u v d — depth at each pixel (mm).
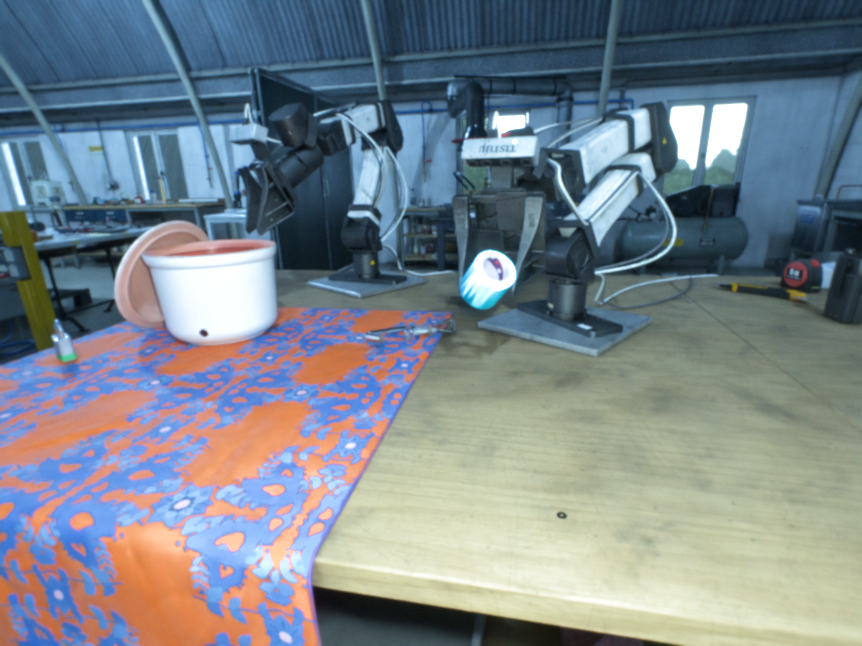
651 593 288
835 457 420
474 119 3654
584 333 721
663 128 766
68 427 506
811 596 284
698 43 4572
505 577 303
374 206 1089
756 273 5283
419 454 441
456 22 4815
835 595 284
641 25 4570
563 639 889
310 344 746
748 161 5258
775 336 730
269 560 325
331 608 967
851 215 3680
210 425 503
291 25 5093
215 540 337
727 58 4605
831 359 636
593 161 710
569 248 718
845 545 321
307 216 3941
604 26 4624
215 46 5383
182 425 504
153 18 5095
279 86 3423
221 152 6490
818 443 442
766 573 301
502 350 701
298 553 324
